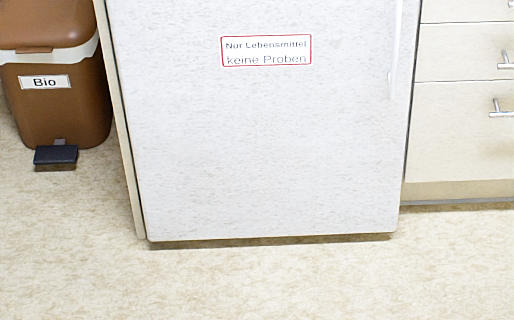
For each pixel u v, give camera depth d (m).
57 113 2.048
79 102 2.030
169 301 1.838
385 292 1.864
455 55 1.672
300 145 1.736
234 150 1.733
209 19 1.529
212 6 1.512
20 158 2.112
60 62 1.943
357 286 1.873
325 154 1.757
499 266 1.917
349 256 1.928
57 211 2.000
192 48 1.567
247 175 1.780
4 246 1.929
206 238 1.895
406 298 1.854
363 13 1.542
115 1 1.493
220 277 1.883
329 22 1.550
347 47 1.588
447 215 2.014
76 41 1.914
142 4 1.501
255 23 1.541
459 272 1.903
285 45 1.575
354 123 1.708
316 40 1.574
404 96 1.672
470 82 1.717
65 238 1.947
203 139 1.709
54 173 2.080
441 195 2.022
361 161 1.776
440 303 1.847
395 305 1.842
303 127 1.706
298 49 1.583
